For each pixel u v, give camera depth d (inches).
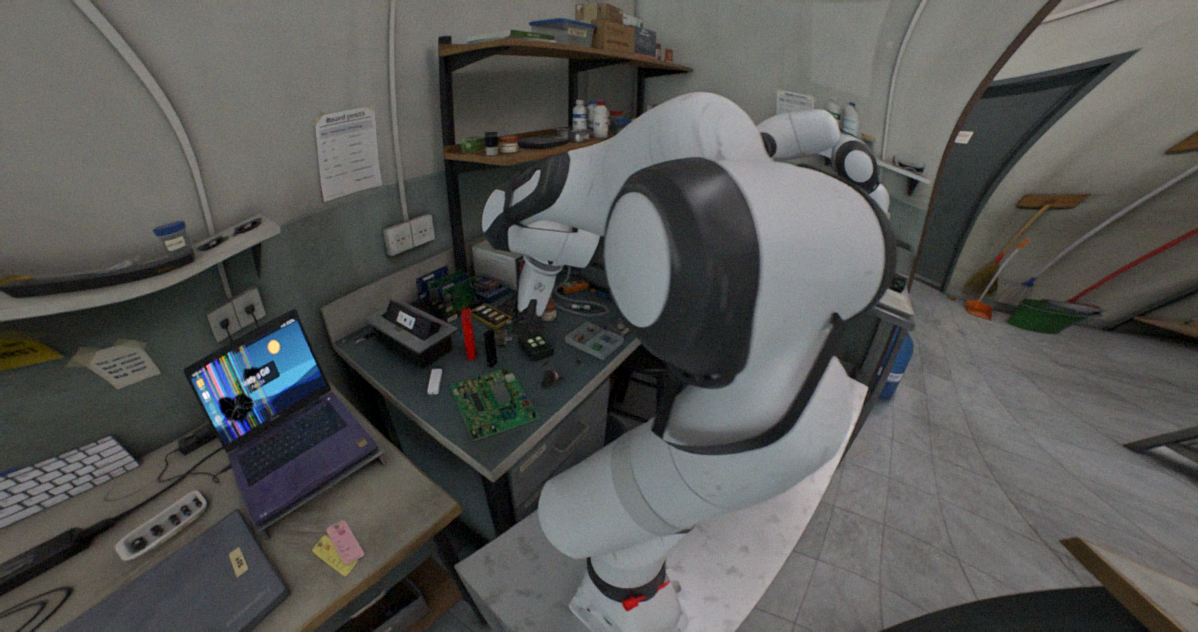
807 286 7.09
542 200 15.67
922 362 86.09
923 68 43.61
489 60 48.71
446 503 27.64
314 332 41.86
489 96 51.31
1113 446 61.06
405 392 36.77
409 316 41.29
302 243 37.54
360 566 22.01
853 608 38.51
